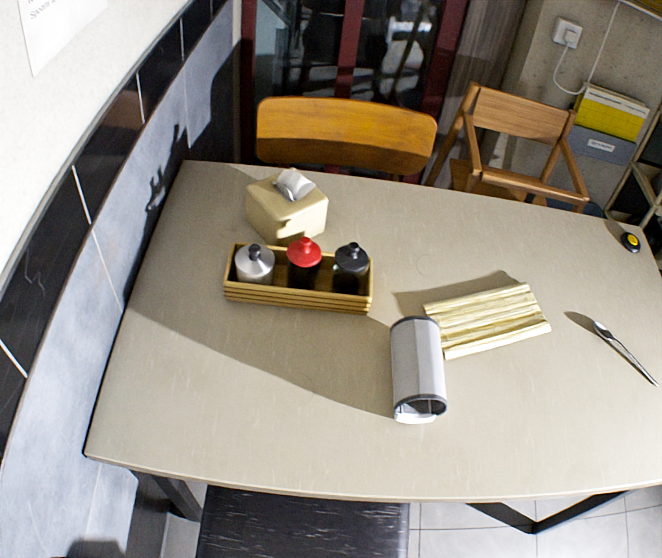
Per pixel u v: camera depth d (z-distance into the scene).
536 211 1.101
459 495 0.680
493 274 0.963
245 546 0.852
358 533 0.887
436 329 0.767
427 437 0.740
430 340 0.743
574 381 0.817
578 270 0.994
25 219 0.491
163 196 1.011
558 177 1.749
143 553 0.999
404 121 1.221
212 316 0.850
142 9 0.704
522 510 1.343
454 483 0.692
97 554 0.710
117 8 0.610
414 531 1.301
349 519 0.905
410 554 1.254
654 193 1.507
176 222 0.980
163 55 0.844
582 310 0.924
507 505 1.355
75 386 0.651
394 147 1.276
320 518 0.903
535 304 0.913
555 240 1.046
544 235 1.052
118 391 0.743
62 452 0.603
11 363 0.469
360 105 1.209
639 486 0.693
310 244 0.807
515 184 1.194
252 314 0.860
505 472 0.705
